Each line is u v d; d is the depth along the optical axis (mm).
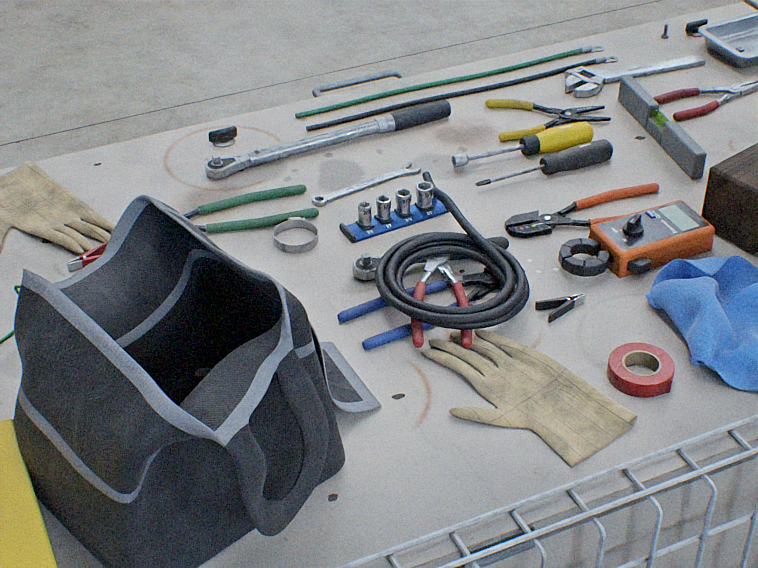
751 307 1499
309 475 1213
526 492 1287
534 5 3966
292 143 1777
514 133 1817
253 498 1131
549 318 1495
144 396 1061
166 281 1311
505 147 1809
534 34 3809
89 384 1101
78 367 1113
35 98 3495
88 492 1095
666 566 1410
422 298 1499
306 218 1663
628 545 1352
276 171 1757
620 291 1548
